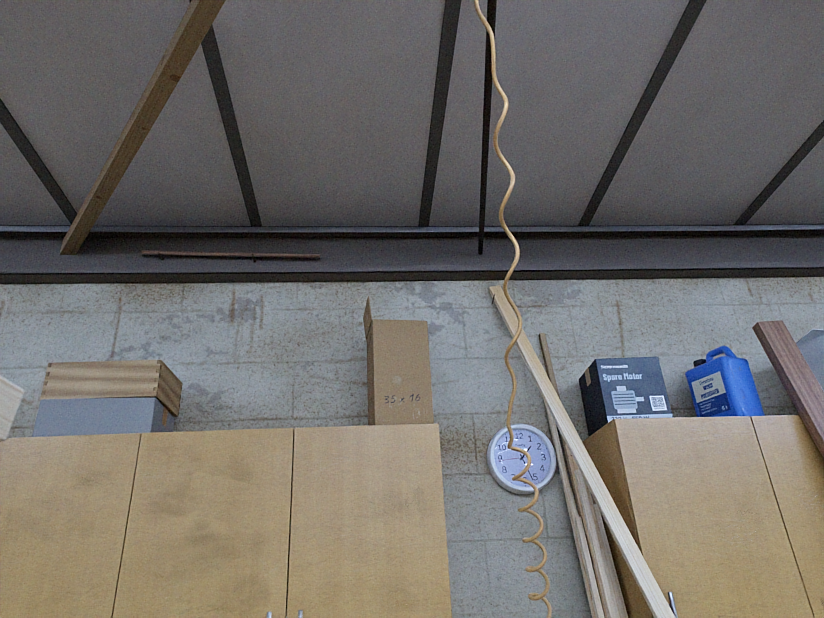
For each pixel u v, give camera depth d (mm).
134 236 2495
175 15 1730
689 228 2623
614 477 1976
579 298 2522
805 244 2713
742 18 1838
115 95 1956
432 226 2623
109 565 1687
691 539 1823
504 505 2138
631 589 1872
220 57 1848
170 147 2157
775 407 2371
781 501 1892
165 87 1702
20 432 2137
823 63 2001
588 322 2477
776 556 1820
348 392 2278
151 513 1751
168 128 2082
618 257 2619
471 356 2376
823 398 2015
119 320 2341
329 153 2218
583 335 2449
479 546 2074
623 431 1953
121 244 2480
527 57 1907
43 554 1689
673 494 1877
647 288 2566
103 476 1786
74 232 2305
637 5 1778
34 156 2154
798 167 2430
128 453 1818
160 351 2298
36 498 1749
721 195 2552
